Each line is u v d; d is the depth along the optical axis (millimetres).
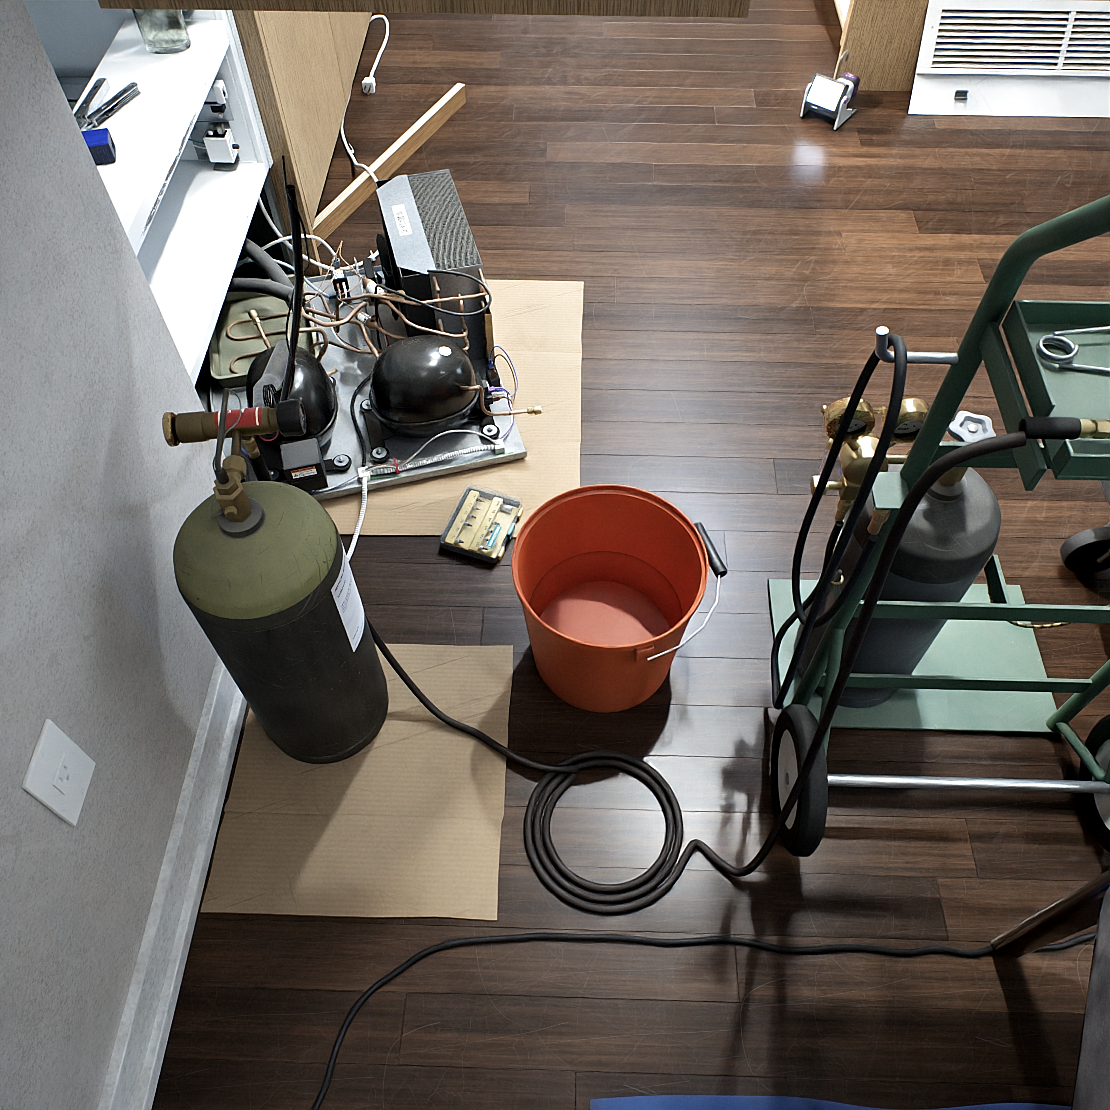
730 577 1573
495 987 1214
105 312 1033
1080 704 1329
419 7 899
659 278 2004
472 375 1641
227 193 1683
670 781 1372
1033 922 1128
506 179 2204
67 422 961
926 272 2016
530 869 1300
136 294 1105
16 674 883
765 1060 1167
